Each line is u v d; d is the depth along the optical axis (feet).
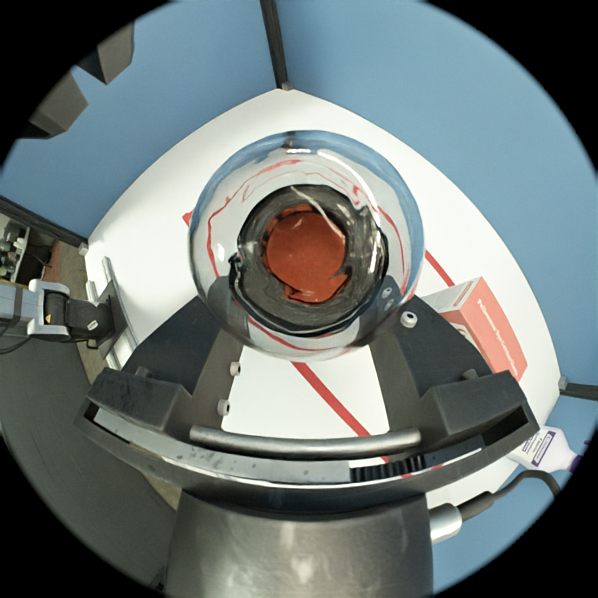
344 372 0.884
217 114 1.288
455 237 0.936
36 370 2.212
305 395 0.881
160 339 0.201
